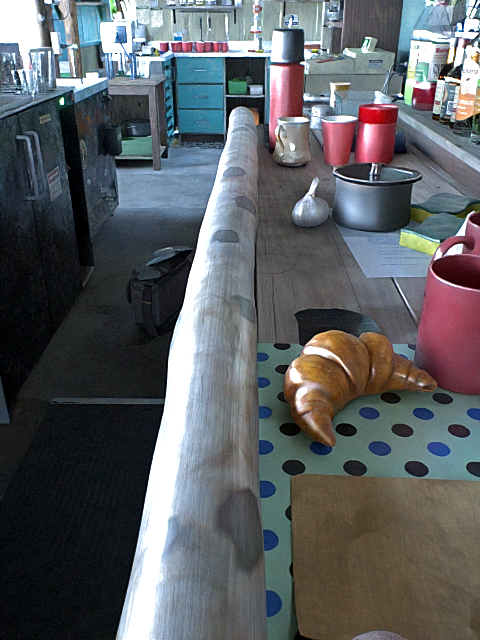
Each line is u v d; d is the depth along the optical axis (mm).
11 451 1865
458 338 479
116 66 5471
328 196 1059
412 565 343
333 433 426
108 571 1456
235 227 737
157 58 5425
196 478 343
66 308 2568
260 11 6384
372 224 864
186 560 290
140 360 2359
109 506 1649
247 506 339
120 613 1355
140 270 2508
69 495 1688
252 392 458
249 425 415
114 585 1421
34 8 3582
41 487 1716
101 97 3588
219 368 450
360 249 814
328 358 469
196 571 286
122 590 1409
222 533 309
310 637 283
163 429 407
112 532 1567
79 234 2968
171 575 284
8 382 1966
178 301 2715
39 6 3576
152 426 1971
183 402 417
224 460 361
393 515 377
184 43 6050
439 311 484
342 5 3113
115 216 4064
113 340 2505
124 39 4756
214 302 550
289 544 358
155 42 6516
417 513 379
